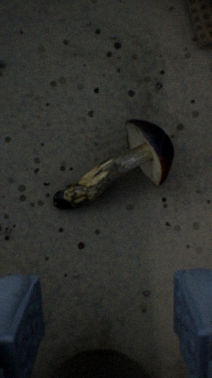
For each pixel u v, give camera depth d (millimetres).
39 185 204
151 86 211
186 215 200
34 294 89
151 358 190
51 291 196
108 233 200
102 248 199
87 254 198
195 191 202
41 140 208
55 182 204
